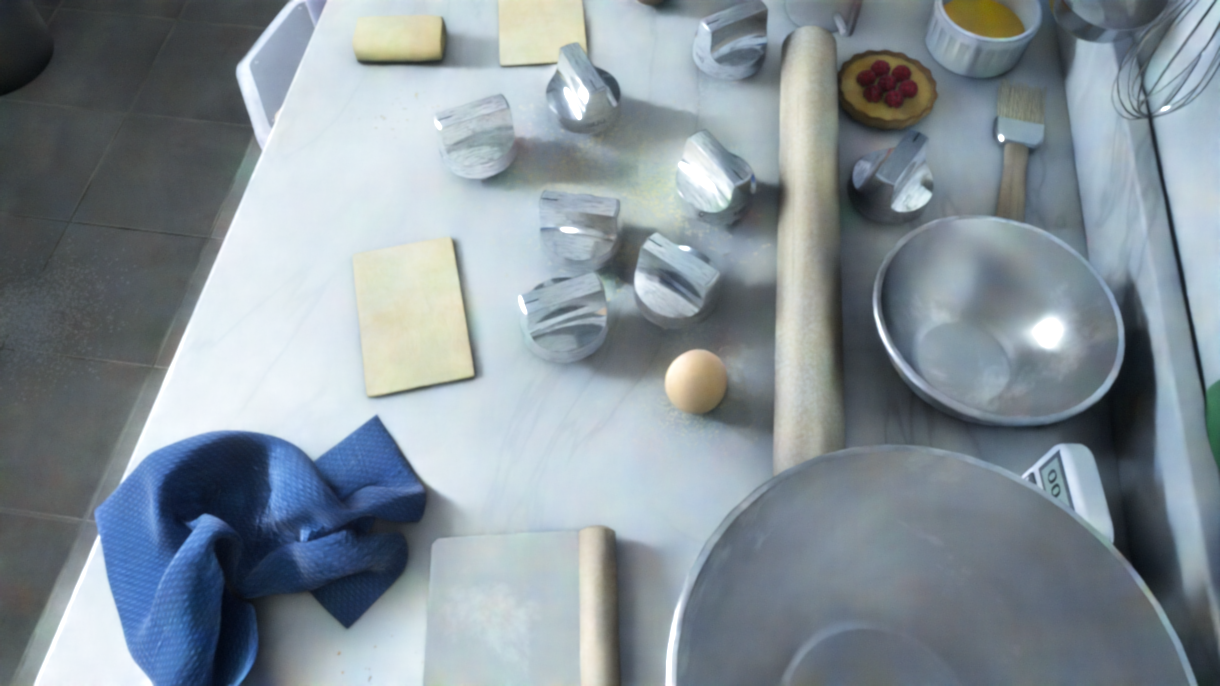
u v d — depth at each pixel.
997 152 0.780
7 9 1.939
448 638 0.582
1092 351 0.626
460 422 0.660
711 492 0.632
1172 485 0.567
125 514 0.620
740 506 0.502
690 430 0.655
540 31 0.851
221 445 0.605
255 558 0.604
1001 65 0.810
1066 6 0.678
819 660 0.573
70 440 1.634
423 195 0.762
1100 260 0.703
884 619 0.581
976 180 0.766
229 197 1.902
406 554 0.604
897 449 0.518
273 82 1.707
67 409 1.664
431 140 0.792
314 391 0.673
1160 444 0.586
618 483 0.636
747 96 0.814
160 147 1.971
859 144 0.786
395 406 0.666
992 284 0.684
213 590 0.566
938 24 0.809
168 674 0.562
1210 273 0.593
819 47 0.778
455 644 0.580
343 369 0.682
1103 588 0.499
